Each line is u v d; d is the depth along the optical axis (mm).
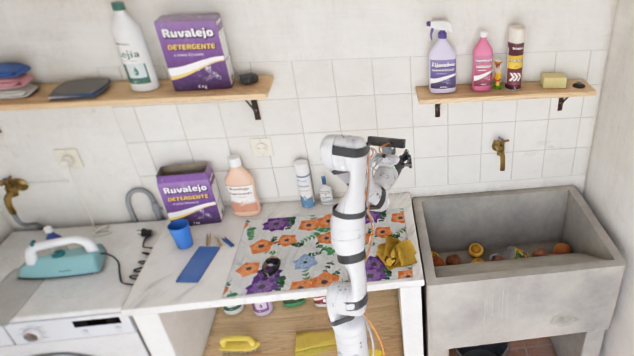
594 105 2260
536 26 2021
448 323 1998
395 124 2148
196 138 2037
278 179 2198
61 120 1912
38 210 2093
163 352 1872
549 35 2050
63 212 2117
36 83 1828
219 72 1783
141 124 1969
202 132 2027
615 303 2104
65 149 1970
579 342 2334
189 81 1780
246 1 1796
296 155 2150
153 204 2136
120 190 2105
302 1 1826
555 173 2428
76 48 1787
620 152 2095
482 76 1998
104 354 1856
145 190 2104
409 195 2319
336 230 1334
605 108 2199
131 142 2003
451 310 1960
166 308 1726
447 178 2342
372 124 2131
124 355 1875
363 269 1404
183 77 1768
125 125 1961
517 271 1944
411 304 1951
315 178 2225
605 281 2017
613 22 2063
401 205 2250
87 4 1719
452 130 2209
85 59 1811
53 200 2080
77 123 1928
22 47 1757
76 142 1967
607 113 2184
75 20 1739
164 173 2047
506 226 2505
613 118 2132
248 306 2389
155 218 2203
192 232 2060
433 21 1866
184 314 2000
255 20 1835
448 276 1990
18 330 1729
